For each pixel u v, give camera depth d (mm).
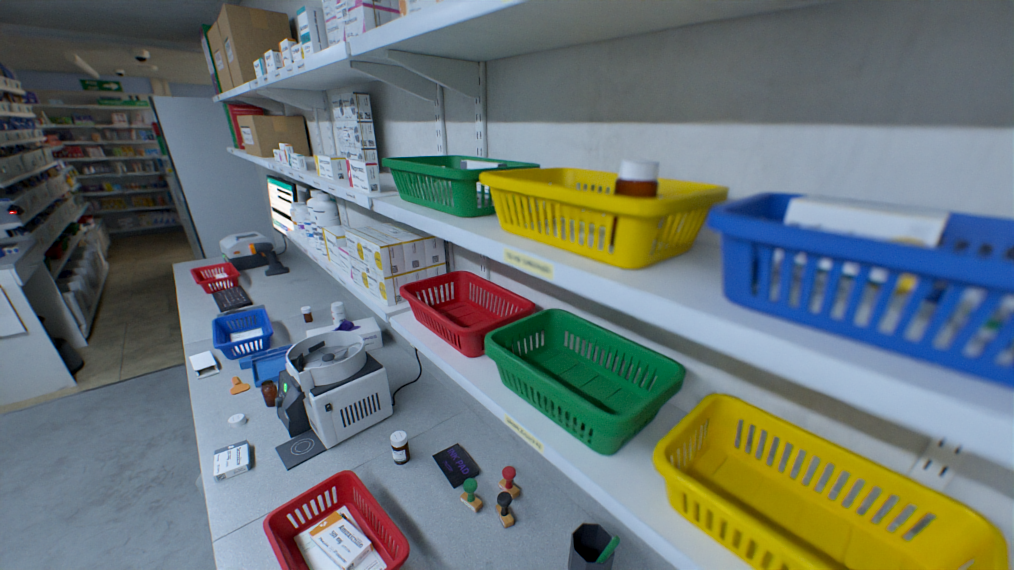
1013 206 299
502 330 619
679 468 475
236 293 1809
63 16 2399
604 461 484
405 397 1169
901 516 401
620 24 434
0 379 2330
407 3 577
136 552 1582
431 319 750
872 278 290
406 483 885
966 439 198
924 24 309
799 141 394
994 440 190
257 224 3026
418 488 873
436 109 855
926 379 218
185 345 1411
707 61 438
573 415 471
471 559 729
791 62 381
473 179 554
